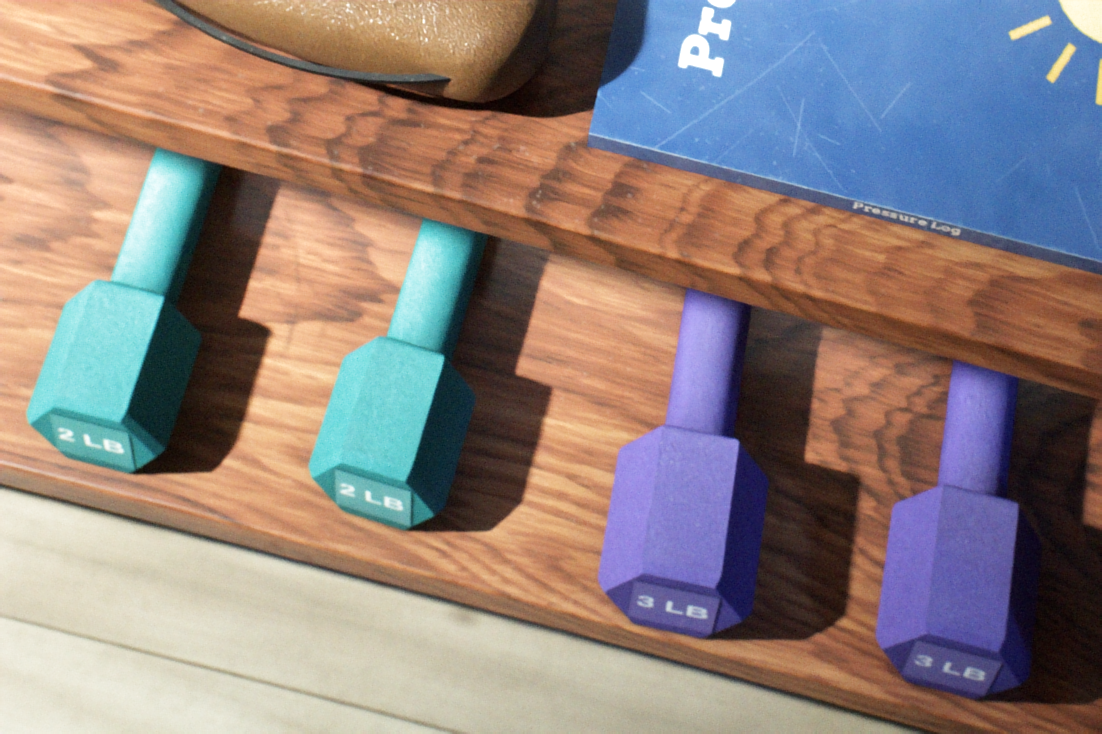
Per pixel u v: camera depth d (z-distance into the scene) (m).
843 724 1.166
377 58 0.794
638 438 1.051
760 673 1.057
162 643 1.148
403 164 0.806
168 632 1.150
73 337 1.029
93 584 1.157
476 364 1.100
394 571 1.056
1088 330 0.807
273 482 1.064
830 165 0.816
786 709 1.167
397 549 1.056
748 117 0.821
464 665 1.158
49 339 1.083
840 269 0.807
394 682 1.151
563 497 1.075
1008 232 0.811
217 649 1.149
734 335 1.077
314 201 1.129
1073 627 1.075
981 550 1.026
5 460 1.055
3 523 1.166
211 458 1.065
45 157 1.124
